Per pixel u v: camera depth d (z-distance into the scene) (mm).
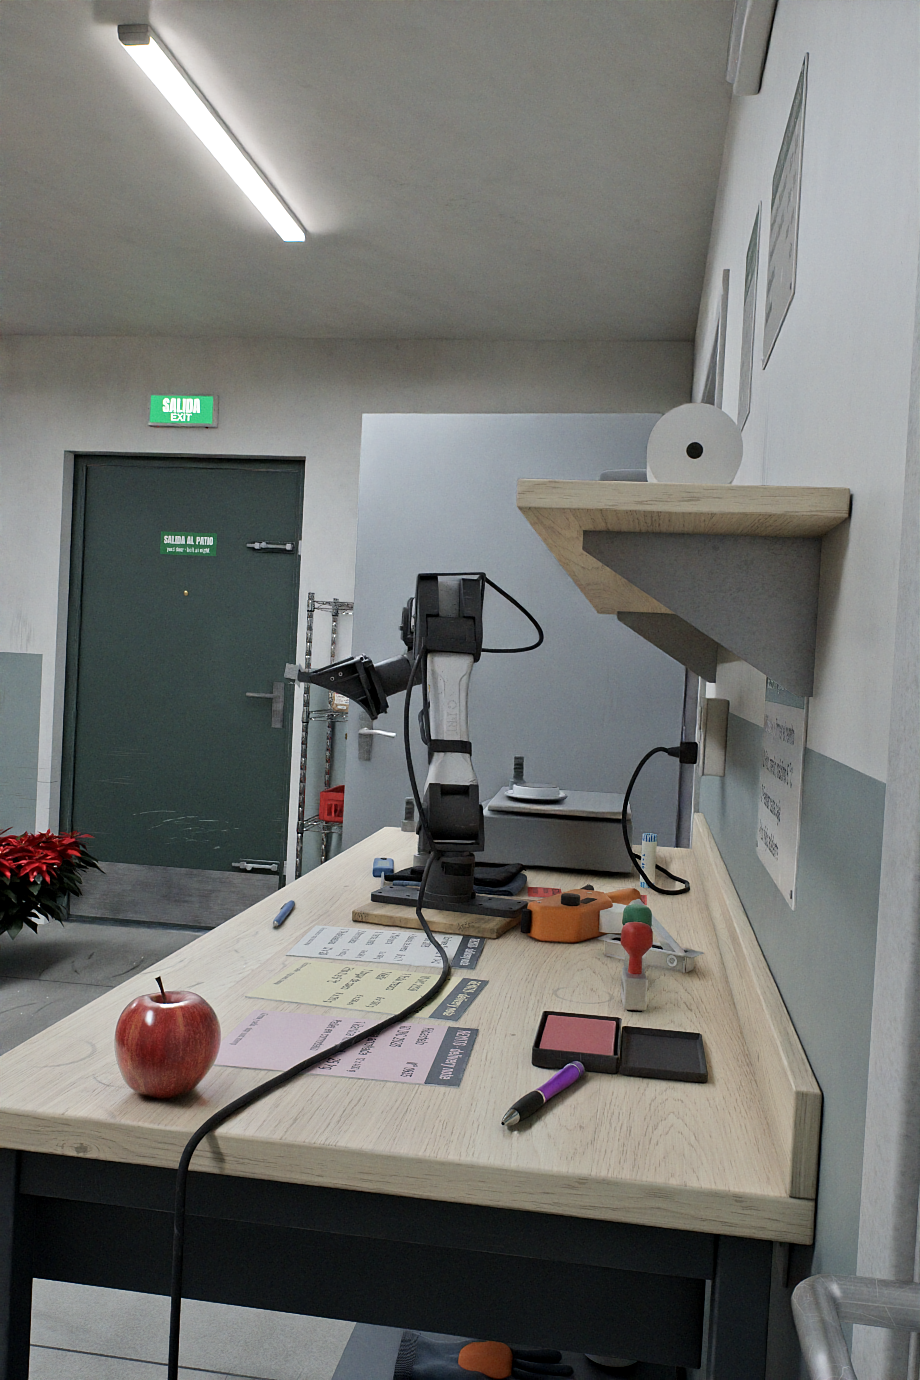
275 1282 879
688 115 2806
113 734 5218
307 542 4959
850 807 707
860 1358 535
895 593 617
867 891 642
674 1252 786
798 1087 750
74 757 5241
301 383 4950
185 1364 2040
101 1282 899
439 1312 860
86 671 5231
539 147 3020
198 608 5147
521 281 4078
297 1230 875
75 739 5241
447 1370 1727
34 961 4563
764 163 1643
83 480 5199
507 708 3591
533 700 3572
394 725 3677
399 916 1449
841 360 845
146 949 4831
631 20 2410
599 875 1887
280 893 1616
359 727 3700
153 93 2833
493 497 3592
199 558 5142
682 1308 833
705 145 2961
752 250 1736
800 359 1093
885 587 643
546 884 1785
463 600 1650
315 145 3076
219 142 3003
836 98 946
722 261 2713
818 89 1069
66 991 4191
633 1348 839
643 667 3492
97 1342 2091
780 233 1320
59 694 5194
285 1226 827
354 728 3708
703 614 893
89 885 5247
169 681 5174
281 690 5094
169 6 2446
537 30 2466
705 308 3647
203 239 3822
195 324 4825
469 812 1520
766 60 1711
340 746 4953
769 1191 754
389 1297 866
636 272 3926
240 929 1394
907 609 523
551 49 2539
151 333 4997
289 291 4323
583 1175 767
